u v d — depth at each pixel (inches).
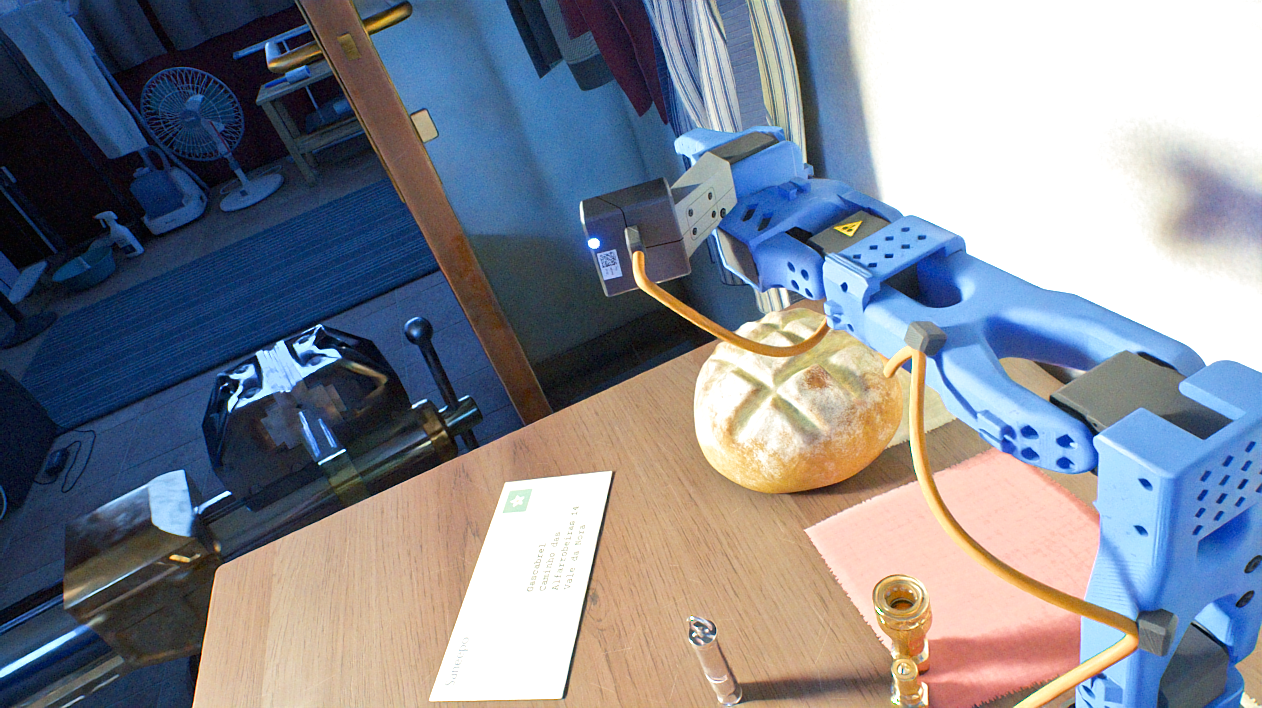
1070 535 20.17
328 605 26.36
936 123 25.41
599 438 28.53
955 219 26.79
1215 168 16.51
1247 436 8.85
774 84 29.73
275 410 55.31
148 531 54.68
